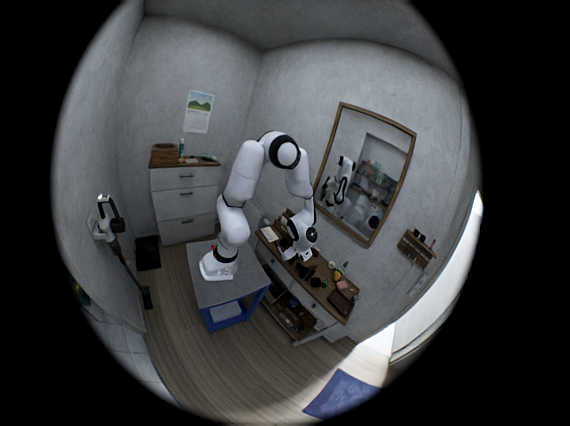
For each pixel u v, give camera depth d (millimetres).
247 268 707
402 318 633
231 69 1235
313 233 585
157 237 1378
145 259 982
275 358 659
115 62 261
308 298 704
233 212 501
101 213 320
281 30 834
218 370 437
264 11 598
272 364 597
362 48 541
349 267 800
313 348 756
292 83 1090
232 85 1346
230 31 945
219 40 959
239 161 446
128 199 990
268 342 811
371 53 504
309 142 1035
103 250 340
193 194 1369
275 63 1215
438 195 306
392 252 557
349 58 650
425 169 388
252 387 344
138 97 723
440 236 259
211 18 681
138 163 981
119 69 370
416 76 290
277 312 1012
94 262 194
